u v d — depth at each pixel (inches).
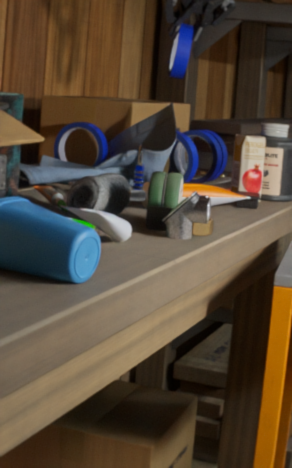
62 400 31.22
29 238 29.45
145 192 48.04
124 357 36.39
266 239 49.14
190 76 89.37
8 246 29.90
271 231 50.05
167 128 56.42
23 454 59.52
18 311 25.73
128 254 35.50
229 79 116.62
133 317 31.42
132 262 34.01
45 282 29.61
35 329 24.45
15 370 23.61
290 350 60.32
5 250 29.99
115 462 57.05
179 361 94.34
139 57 86.94
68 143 62.55
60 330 25.95
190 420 64.85
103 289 29.31
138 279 31.51
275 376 44.44
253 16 85.77
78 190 42.52
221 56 112.06
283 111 148.62
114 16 80.05
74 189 42.58
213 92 110.82
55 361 25.90
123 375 94.48
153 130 57.40
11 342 23.21
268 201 56.07
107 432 57.79
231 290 50.88
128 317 30.97
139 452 56.31
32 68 67.37
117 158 55.15
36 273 29.87
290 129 105.81
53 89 71.11
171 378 96.68
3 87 63.77
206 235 41.27
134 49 85.49
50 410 30.38
